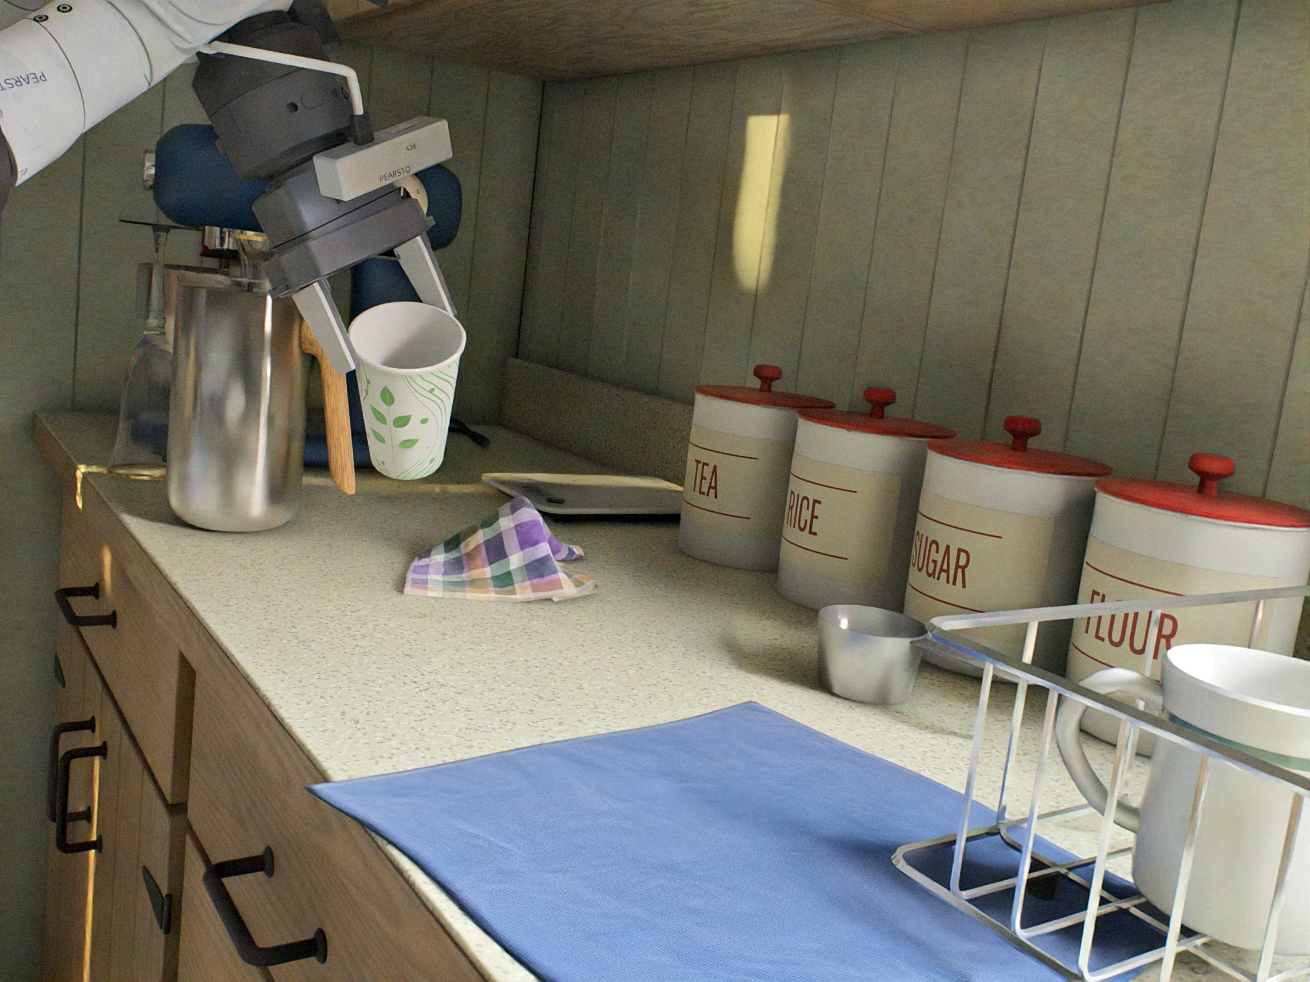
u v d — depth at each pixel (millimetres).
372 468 1302
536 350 1734
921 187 1119
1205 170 886
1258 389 851
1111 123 952
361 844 520
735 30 1193
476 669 726
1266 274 847
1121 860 570
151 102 1451
